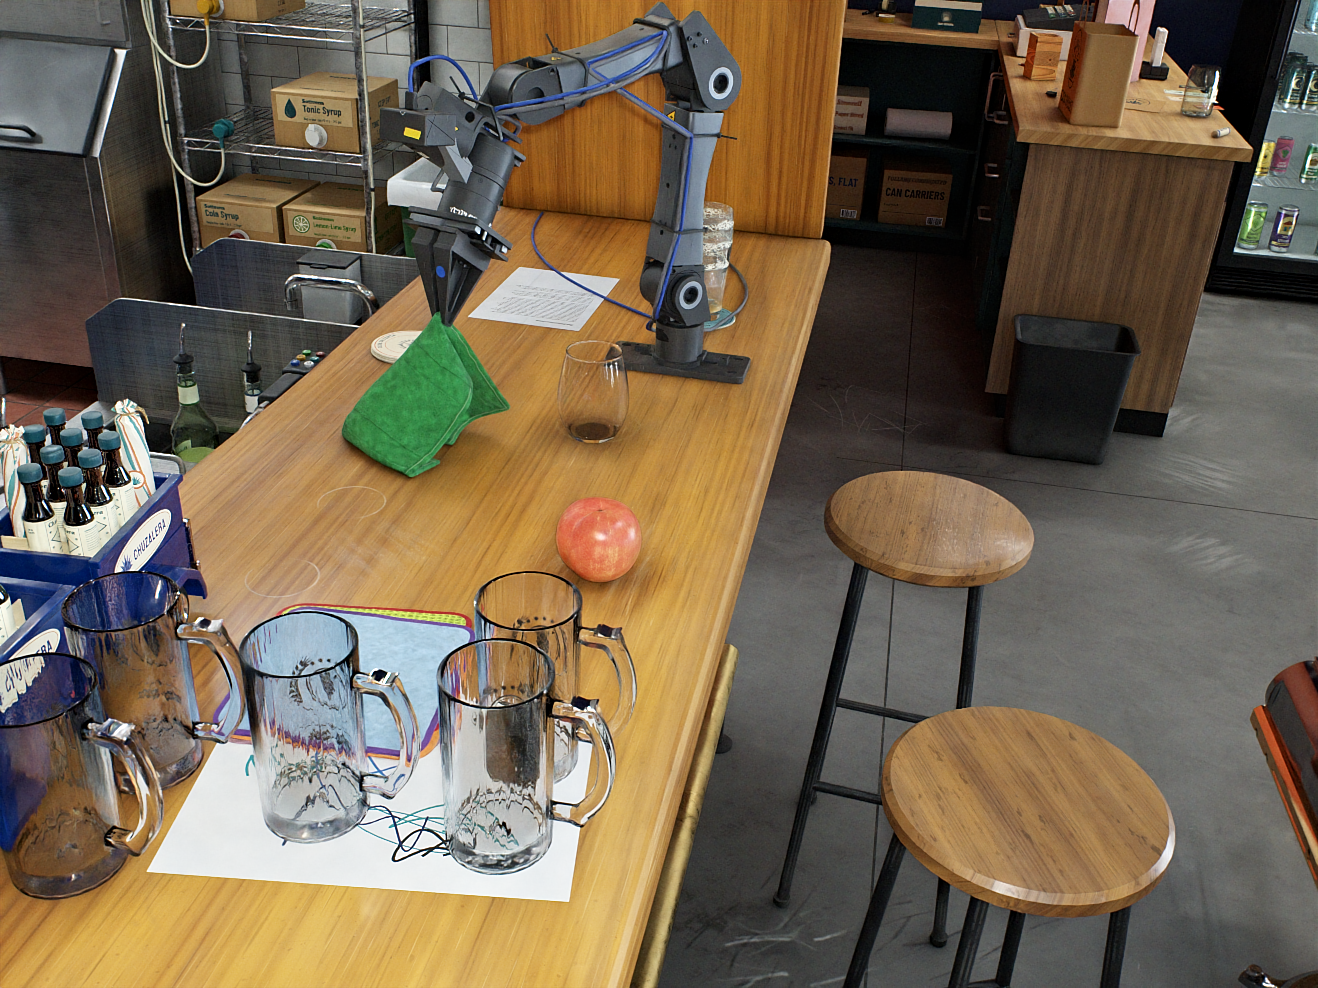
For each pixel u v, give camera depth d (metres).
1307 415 4.344
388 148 4.132
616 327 1.844
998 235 4.488
